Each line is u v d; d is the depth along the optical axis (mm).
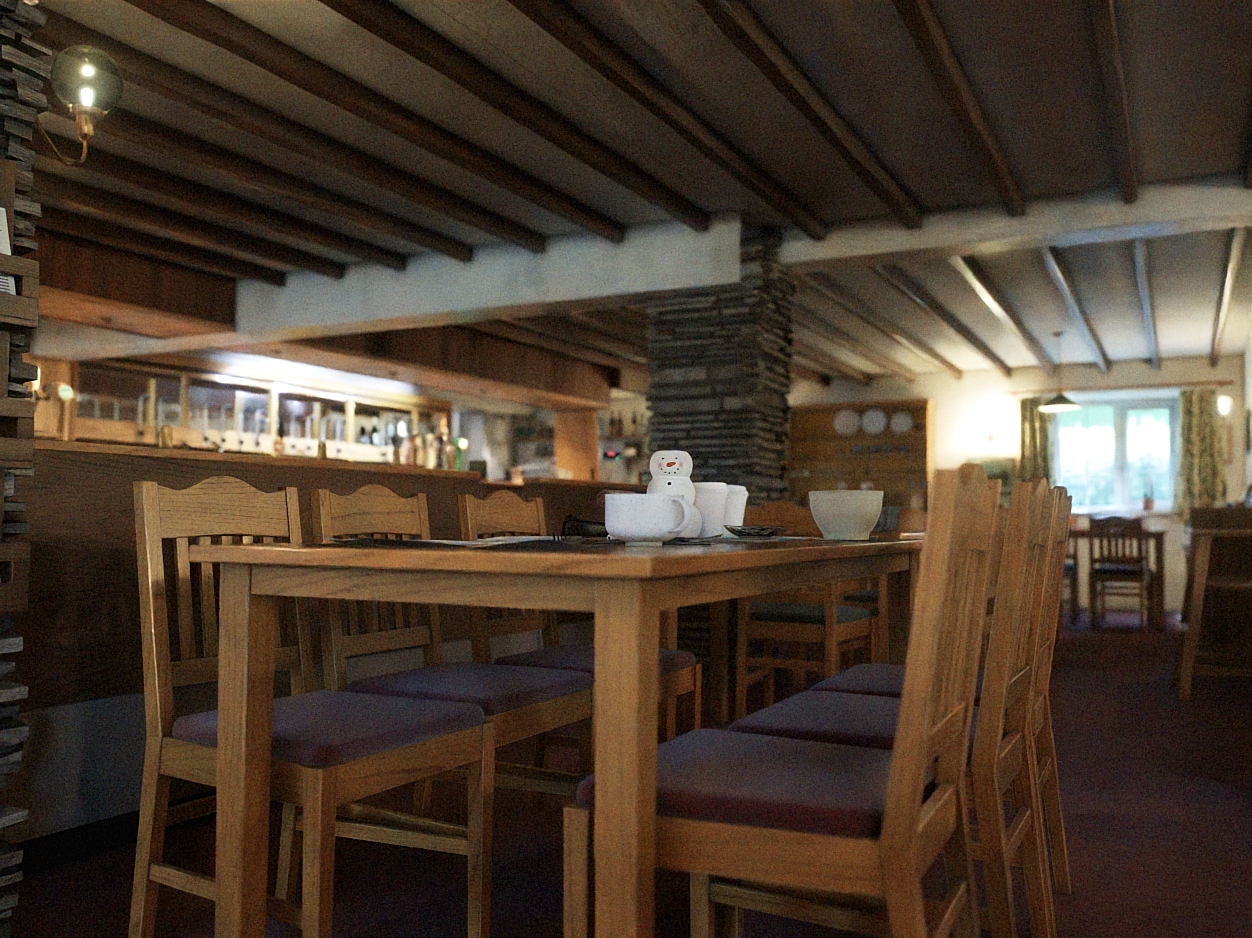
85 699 2423
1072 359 9880
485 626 2587
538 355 9347
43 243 5276
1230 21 3019
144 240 5343
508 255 5458
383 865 2406
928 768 1496
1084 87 3486
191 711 2681
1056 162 4210
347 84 3438
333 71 3383
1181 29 3069
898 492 10810
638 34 3125
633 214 4962
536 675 2225
